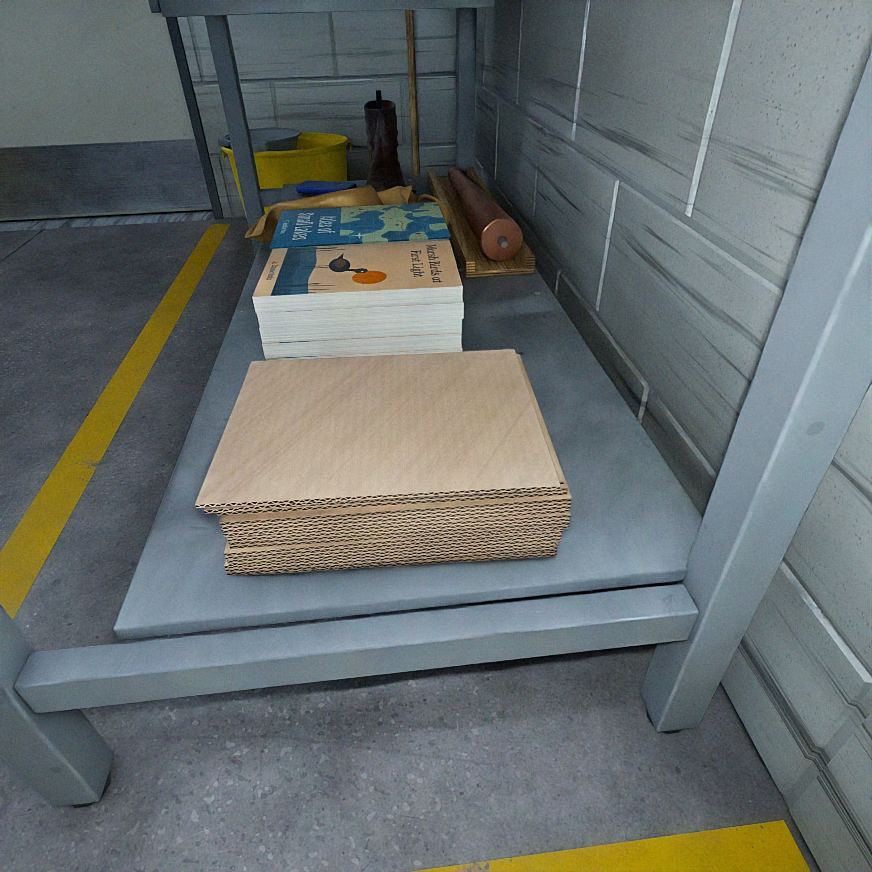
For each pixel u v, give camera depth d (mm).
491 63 1470
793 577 501
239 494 433
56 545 817
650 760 571
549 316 875
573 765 569
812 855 506
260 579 489
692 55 579
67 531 839
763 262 500
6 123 1874
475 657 477
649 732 593
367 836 525
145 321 1388
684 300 637
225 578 491
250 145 1493
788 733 519
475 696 627
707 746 580
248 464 461
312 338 665
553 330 838
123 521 852
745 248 522
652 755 575
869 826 433
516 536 472
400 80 1845
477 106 1698
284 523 444
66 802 534
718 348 580
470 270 995
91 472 943
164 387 1147
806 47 432
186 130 1940
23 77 1807
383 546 466
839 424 355
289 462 462
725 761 569
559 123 993
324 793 554
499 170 1485
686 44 588
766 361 365
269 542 457
